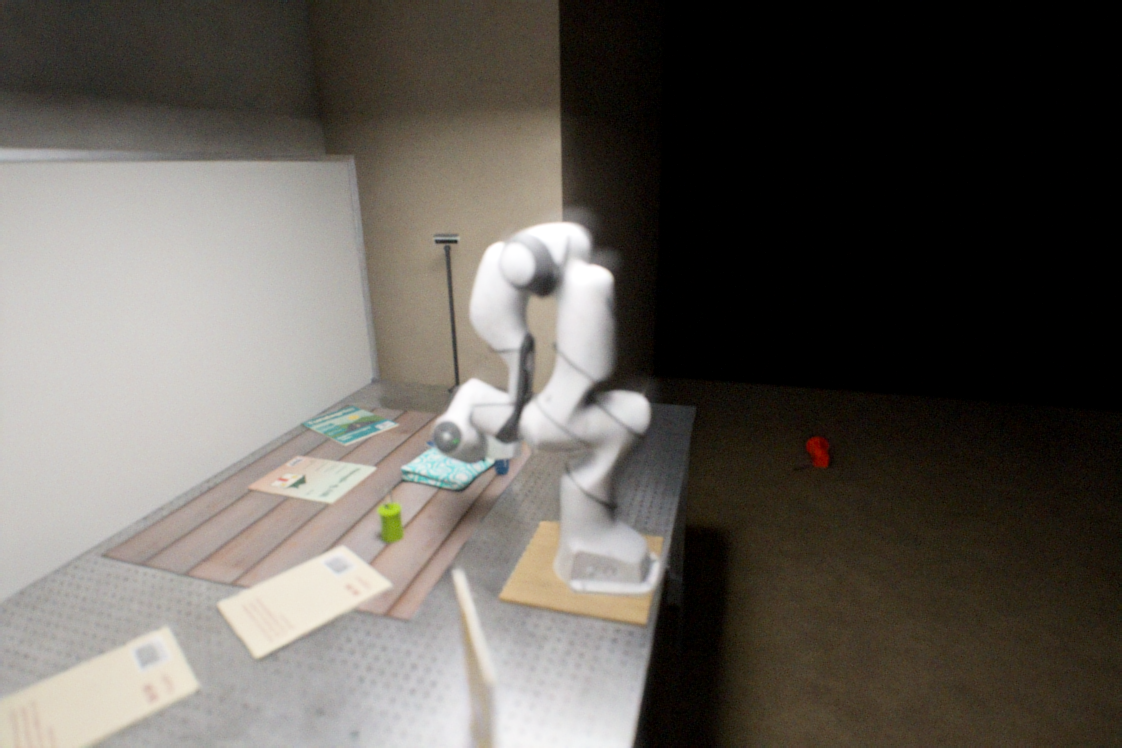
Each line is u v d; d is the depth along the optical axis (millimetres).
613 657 1066
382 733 926
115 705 971
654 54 4028
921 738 1836
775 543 2824
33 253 1234
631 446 1174
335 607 1188
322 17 2281
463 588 827
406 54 2237
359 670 1046
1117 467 3439
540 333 2450
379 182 2435
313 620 1154
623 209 3409
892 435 3919
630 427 1150
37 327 1253
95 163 1342
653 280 4826
